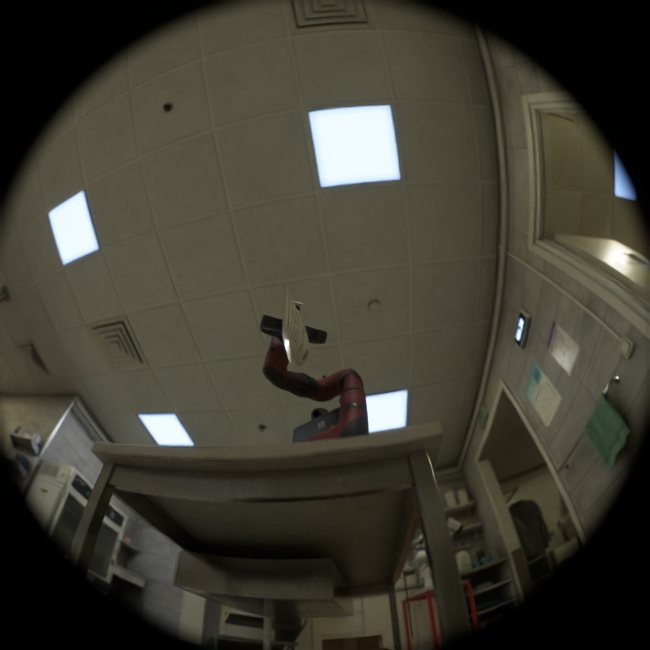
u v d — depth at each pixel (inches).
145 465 20.49
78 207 69.99
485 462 110.24
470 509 114.46
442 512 14.64
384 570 38.81
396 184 73.79
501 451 139.29
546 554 93.55
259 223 78.62
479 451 110.32
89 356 100.58
